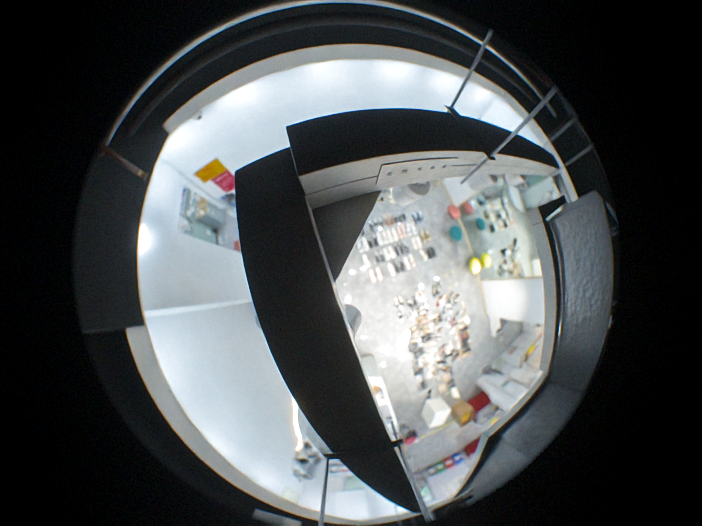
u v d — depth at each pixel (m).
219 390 0.932
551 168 0.250
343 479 1.151
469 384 2.732
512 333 2.875
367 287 3.048
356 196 0.298
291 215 0.235
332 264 0.282
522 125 0.088
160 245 0.627
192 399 0.587
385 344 2.915
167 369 0.528
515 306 2.015
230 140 1.156
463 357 2.846
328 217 0.292
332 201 0.287
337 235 0.288
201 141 0.939
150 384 0.185
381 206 3.240
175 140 0.696
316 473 1.348
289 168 0.246
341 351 0.212
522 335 2.676
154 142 0.330
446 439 2.433
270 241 0.230
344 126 0.202
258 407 1.273
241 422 0.894
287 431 1.400
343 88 1.022
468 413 2.234
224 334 1.414
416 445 2.461
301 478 1.092
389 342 2.920
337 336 0.215
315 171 0.191
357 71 0.828
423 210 3.242
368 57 0.513
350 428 0.192
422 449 2.411
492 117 1.179
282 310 0.219
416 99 1.228
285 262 0.227
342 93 1.085
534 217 0.198
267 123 1.183
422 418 2.634
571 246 0.115
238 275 1.605
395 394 2.762
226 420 0.753
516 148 0.218
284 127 1.326
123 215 0.232
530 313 1.613
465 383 2.743
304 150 0.195
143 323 0.298
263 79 0.668
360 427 0.193
